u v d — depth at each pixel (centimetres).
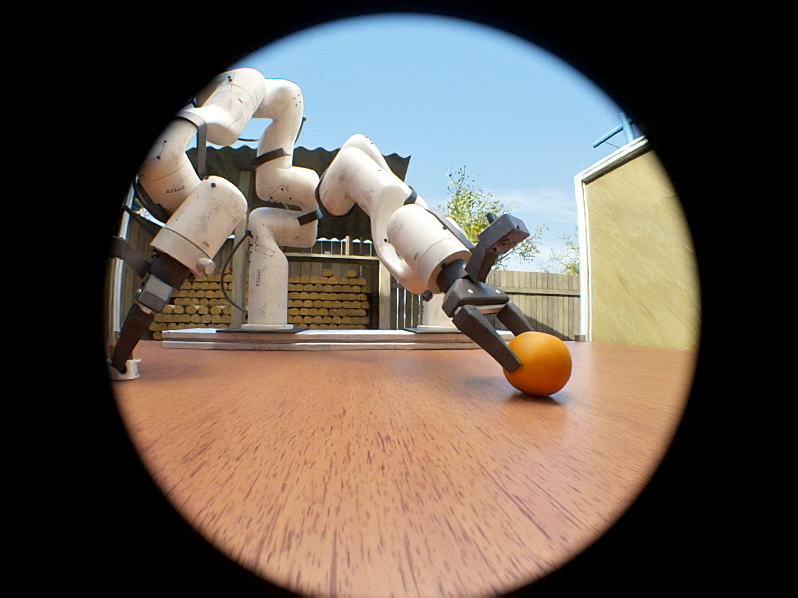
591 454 13.9
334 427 18.5
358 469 13.2
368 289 307.7
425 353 57.7
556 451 14.7
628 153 68.2
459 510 10.1
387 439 16.8
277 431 17.3
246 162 202.1
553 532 8.4
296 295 293.3
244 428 17.3
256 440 15.7
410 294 377.1
